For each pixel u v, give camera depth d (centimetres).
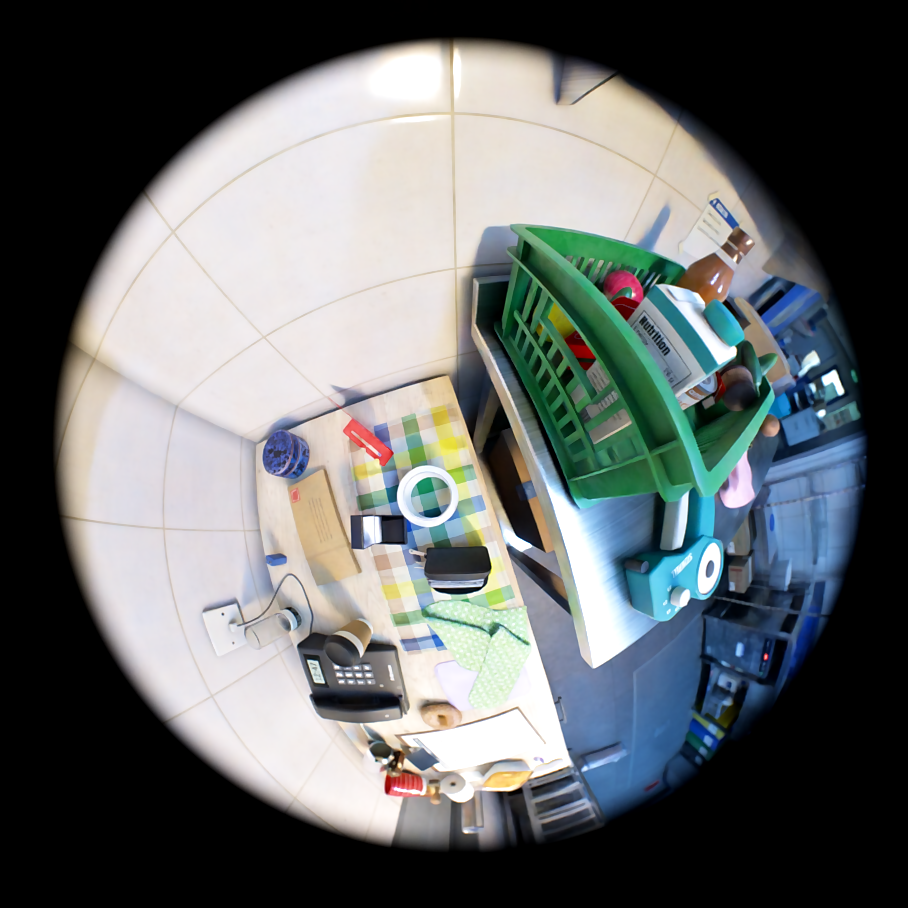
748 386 11.7
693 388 15.3
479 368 49.7
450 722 21.3
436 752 18.4
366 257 18.3
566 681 74.9
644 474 12.7
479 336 31.2
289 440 35.6
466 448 41.1
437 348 39.0
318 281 18.5
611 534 22.3
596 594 20.1
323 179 7.8
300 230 11.7
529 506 57.0
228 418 30.5
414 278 23.5
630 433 13.4
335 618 30.9
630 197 11.8
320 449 41.2
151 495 11.4
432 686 26.7
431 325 33.0
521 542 86.1
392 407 43.8
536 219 17.5
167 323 8.7
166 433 16.2
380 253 18.5
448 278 25.0
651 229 16.1
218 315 13.9
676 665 63.2
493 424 92.3
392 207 13.5
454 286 26.6
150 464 12.1
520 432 27.4
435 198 13.7
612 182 10.4
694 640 68.1
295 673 23.2
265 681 15.5
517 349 27.8
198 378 18.7
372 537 34.3
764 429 24.4
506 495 81.3
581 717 60.9
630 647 78.1
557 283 14.8
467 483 39.2
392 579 34.0
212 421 28.2
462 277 25.4
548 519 25.3
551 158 9.1
